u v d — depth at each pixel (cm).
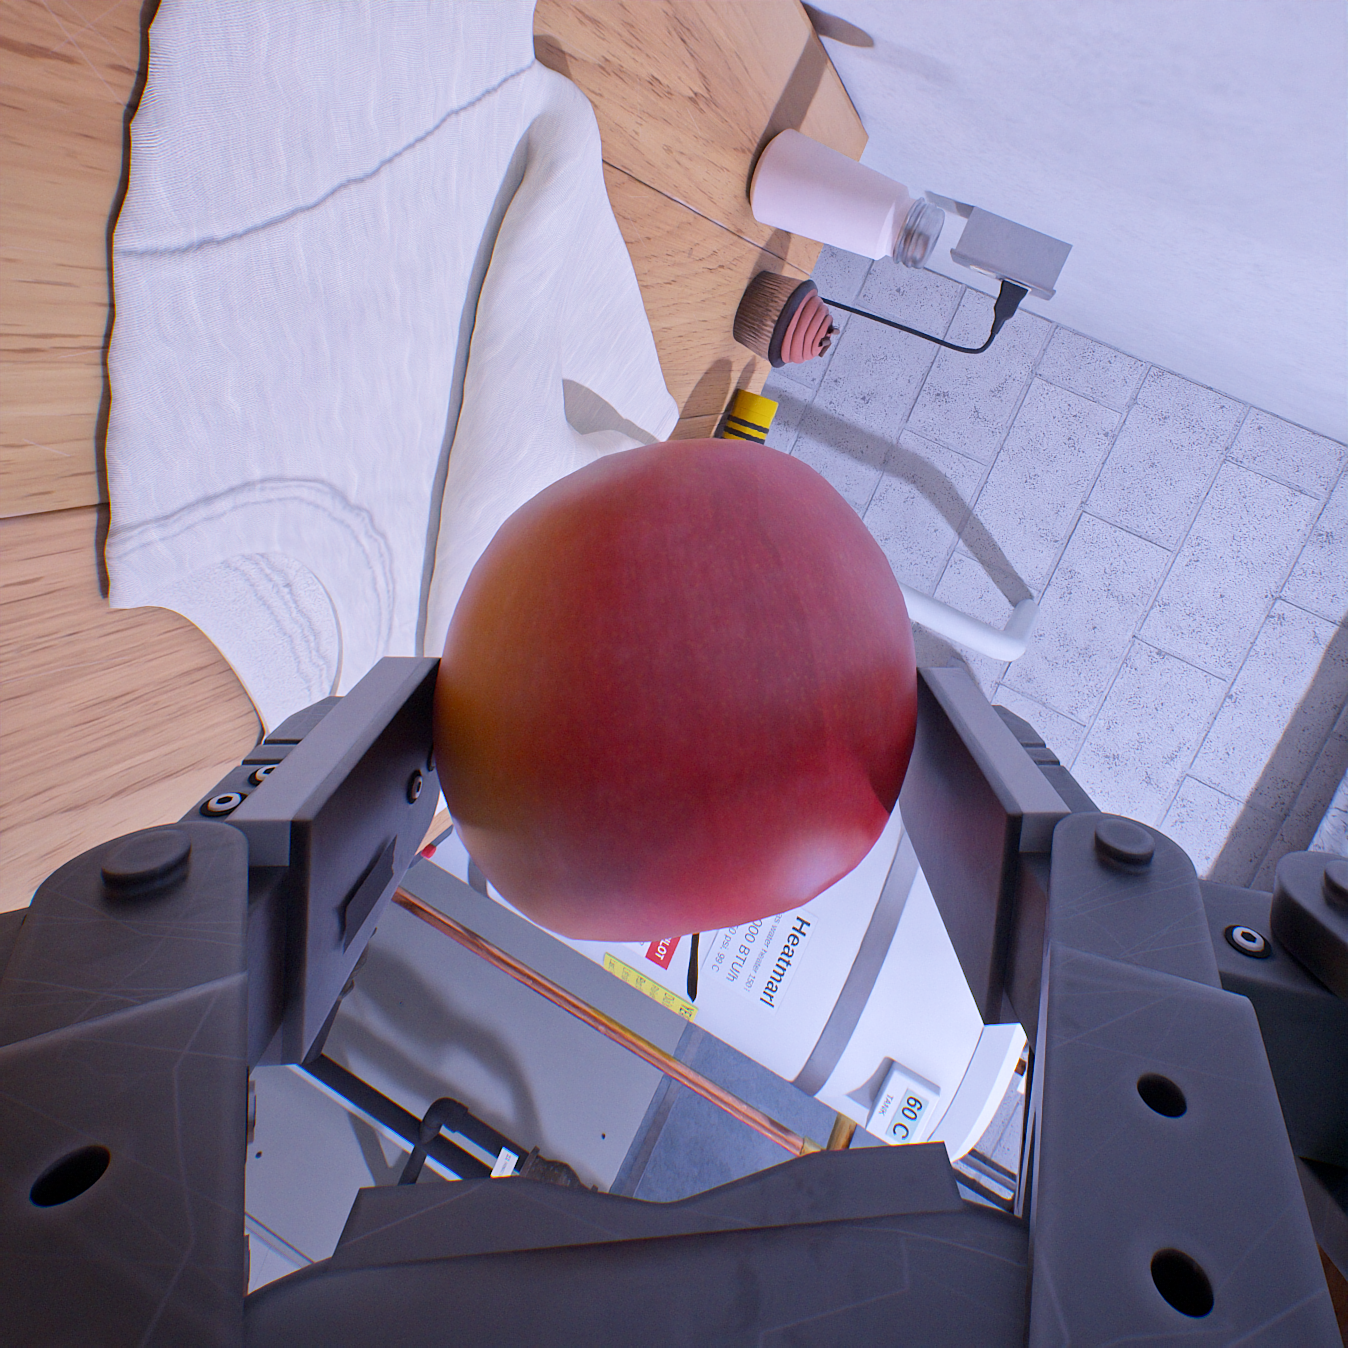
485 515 29.2
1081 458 163.4
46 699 19.3
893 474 170.8
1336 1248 6.2
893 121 63.3
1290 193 42.8
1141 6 30.8
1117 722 163.7
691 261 43.8
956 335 167.3
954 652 169.5
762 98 43.4
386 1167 127.8
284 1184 120.8
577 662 8.1
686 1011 120.6
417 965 160.5
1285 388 116.1
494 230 26.5
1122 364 161.3
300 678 27.1
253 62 16.9
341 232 20.9
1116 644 163.1
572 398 36.3
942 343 87.4
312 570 25.1
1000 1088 109.2
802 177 45.1
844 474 172.8
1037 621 165.9
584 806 7.9
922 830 10.3
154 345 17.5
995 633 133.8
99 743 21.2
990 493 167.1
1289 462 156.1
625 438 39.0
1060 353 163.6
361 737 8.1
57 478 17.3
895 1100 109.2
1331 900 6.7
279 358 20.6
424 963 161.5
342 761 7.6
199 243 17.5
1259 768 158.7
